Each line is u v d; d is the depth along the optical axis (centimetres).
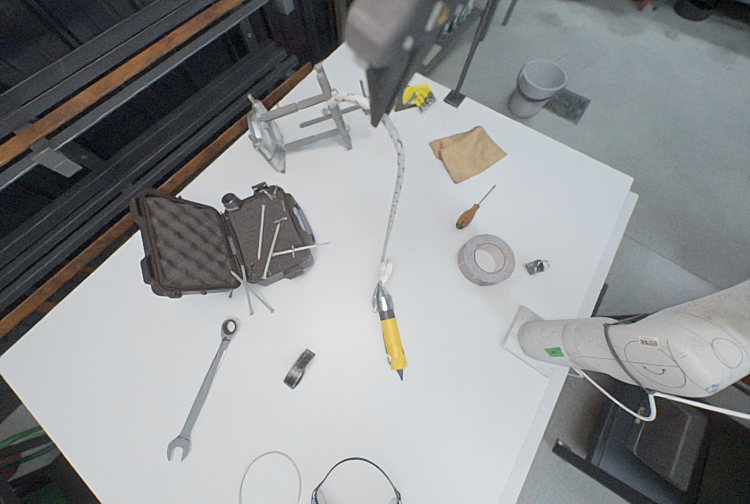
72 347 60.8
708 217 149.7
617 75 189.7
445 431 54.5
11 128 60.3
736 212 150.7
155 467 52.7
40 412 56.3
